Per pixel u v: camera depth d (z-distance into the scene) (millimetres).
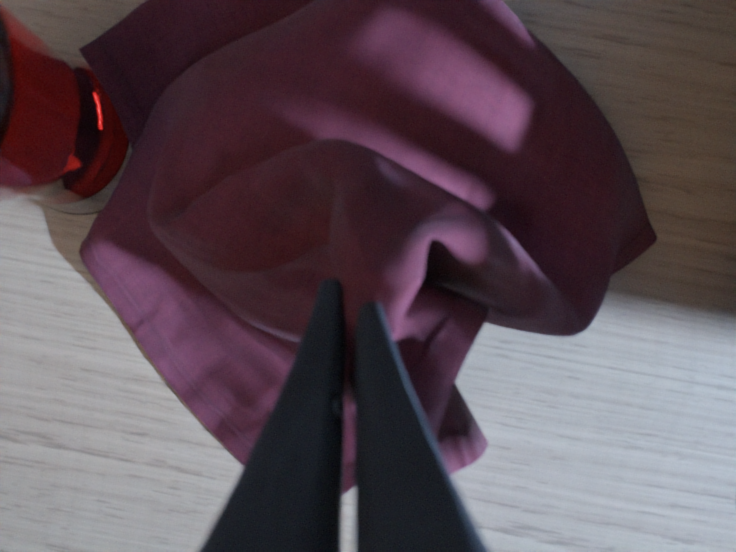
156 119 190
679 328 217
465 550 56
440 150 147
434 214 102
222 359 222
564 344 218
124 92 196
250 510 61
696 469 220
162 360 222
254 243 143
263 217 139
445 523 59
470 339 113
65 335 224
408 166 146
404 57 139
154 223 150
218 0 206
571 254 170
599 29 210
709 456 219
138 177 203
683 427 219
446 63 141
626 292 216
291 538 58
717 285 215
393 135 143
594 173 171
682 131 212
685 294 216
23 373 226
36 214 222
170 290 220
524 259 130
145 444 226
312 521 61
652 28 210
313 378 79
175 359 222
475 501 223
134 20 198
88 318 224
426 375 109
